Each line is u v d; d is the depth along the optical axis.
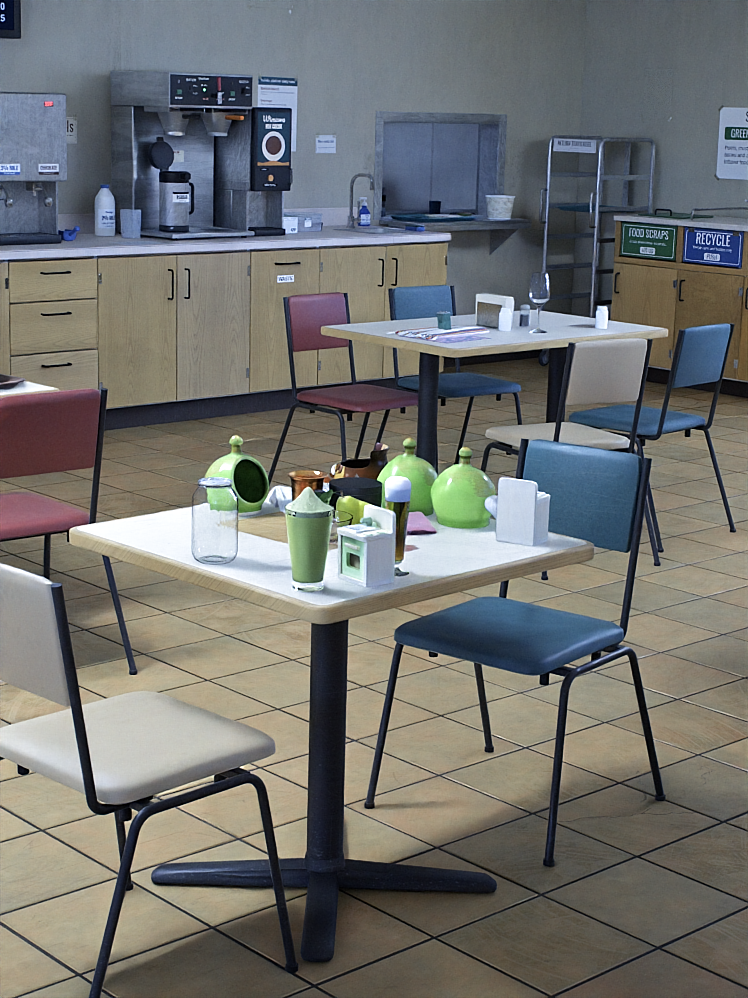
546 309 11.745
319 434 8.824
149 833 3.988
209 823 4.057
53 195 8.588
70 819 4.053
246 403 9.336
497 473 8.015
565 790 4.308
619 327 7.154
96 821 4.046
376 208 10.577
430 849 3.949
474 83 10.943
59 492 7.379
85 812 4.095
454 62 10.800
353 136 10.366
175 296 8.810
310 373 9.489
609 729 4.739
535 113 11.349
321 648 3.607
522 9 11.108
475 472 3.681
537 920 3.614
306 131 10.125
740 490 7.788
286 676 5.103
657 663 5.317
